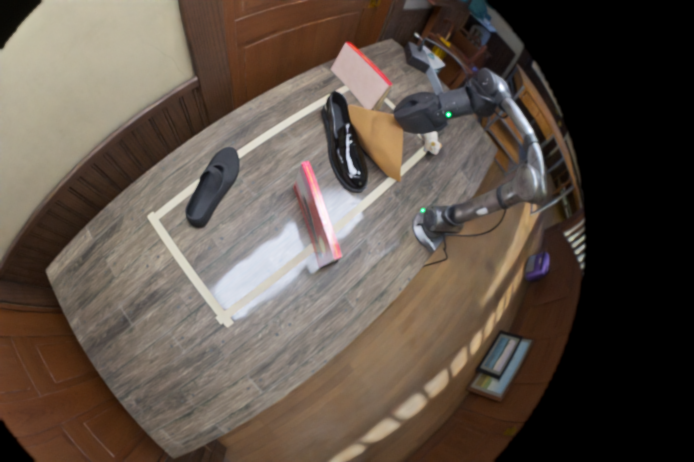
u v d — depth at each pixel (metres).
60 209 0.665
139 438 0.758
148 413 0.598
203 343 0.653
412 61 0.408
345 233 0.721
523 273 1.466
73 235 0.809
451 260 1.487
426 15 0.973
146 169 0.866
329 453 1.213
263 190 0.743
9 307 0.559
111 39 0.382
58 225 0.705
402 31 1.064
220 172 0.747
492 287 1.445
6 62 0.166
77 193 0.685
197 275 0.691
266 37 0.778
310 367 0.643
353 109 0.645
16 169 0.423
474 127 0.836
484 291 1.439
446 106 0.459
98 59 0.404
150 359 0.637
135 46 0.449
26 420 0.286
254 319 0.669
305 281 0.692
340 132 0.707
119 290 0.676
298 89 0.826
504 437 0.447
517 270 1.472
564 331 0.483
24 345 0.537
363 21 0.942
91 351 0.631
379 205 0.741
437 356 1.350
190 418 0.602
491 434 0.637
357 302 0.681
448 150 0.797
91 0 0.239
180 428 0.592
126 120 0.635
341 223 0.727
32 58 0.242
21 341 0.533
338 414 1.282
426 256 0.710
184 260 0.698
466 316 1.403
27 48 0.203
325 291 0.687
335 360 1.359
